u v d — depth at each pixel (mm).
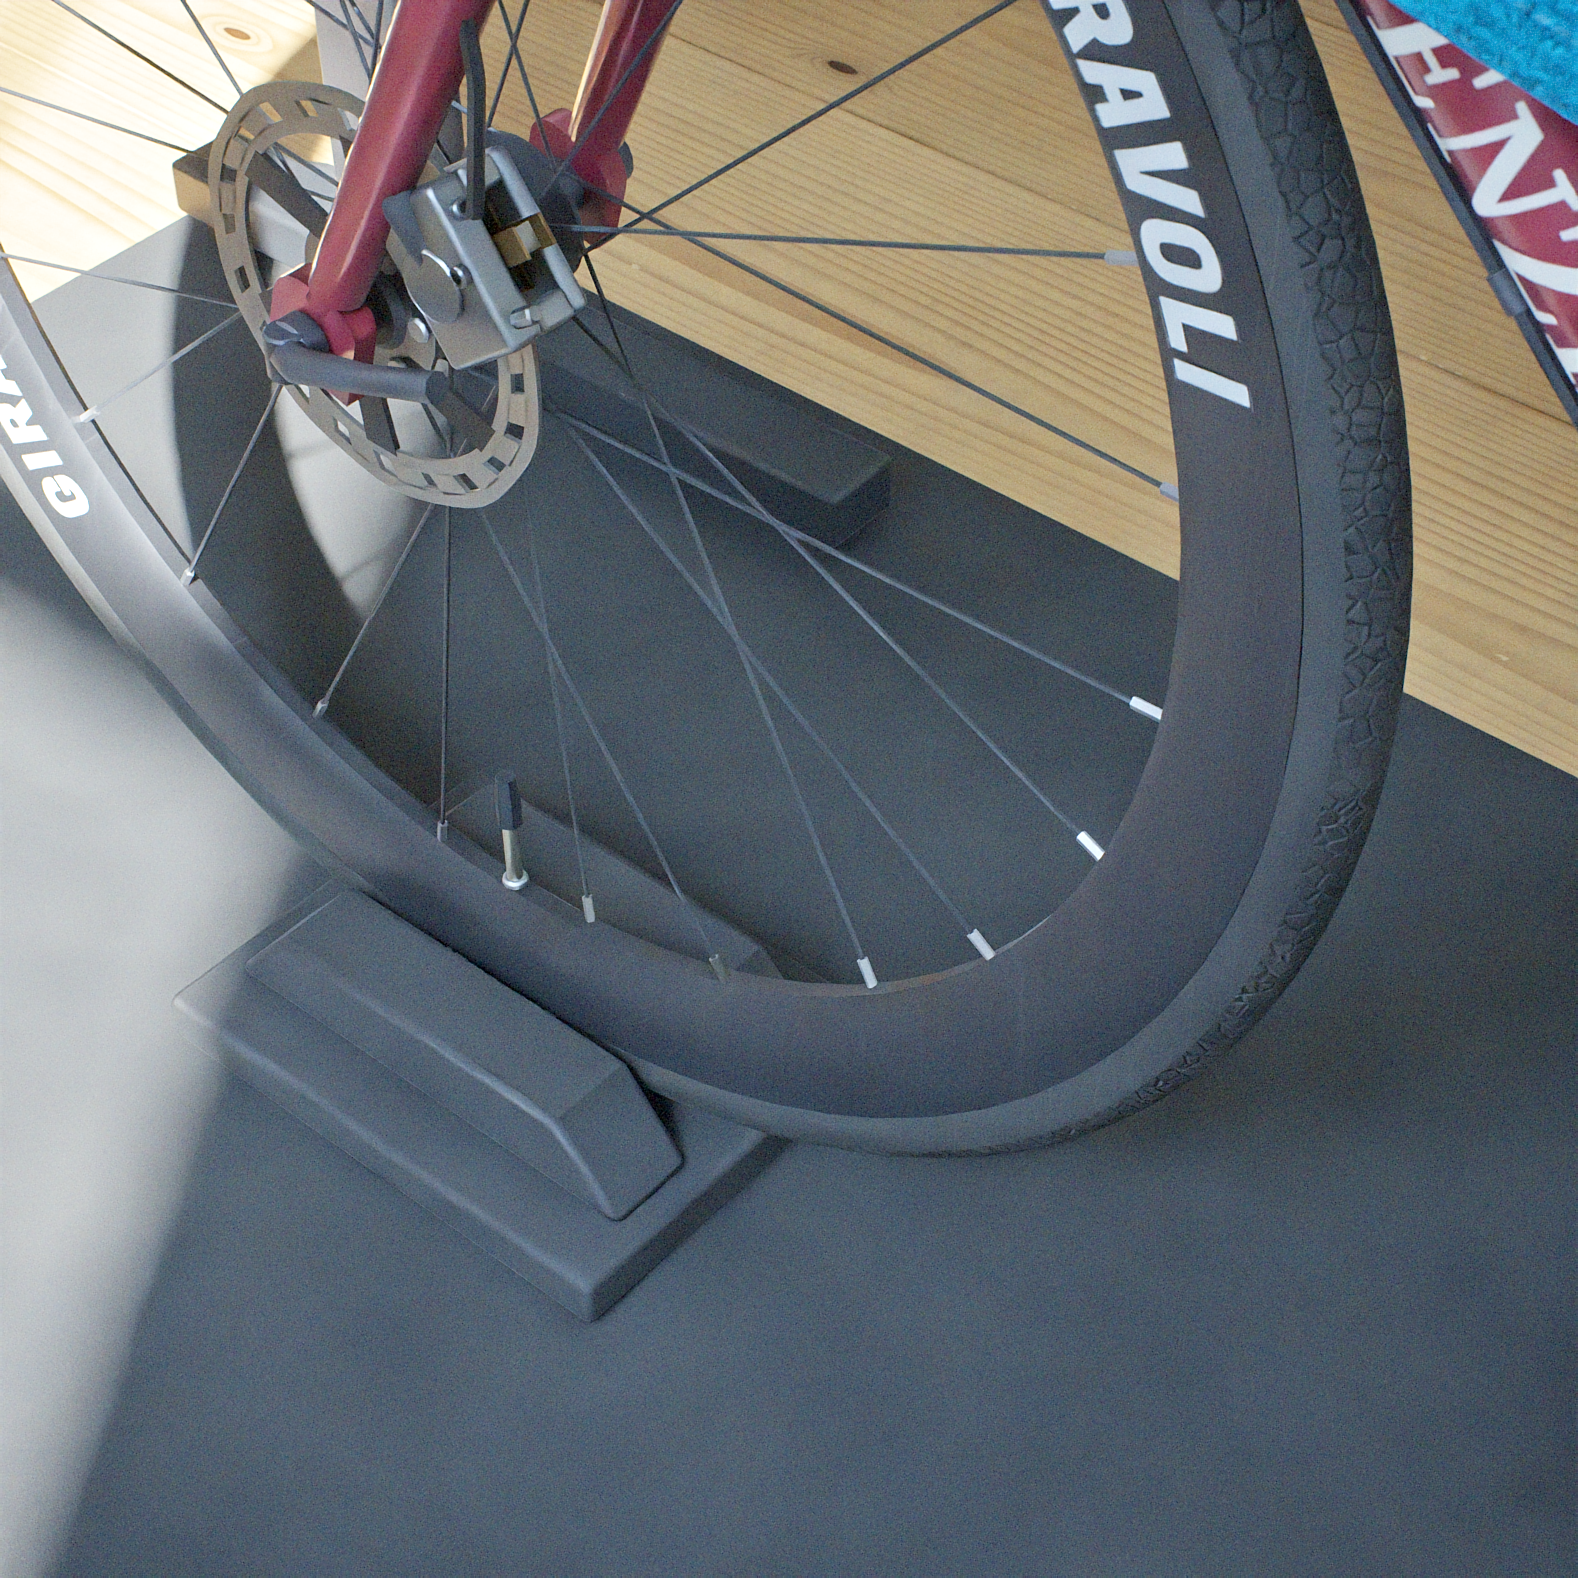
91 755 1334
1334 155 716
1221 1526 1050
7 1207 1155
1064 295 1588
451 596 1409
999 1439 1076
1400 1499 1057
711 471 1436
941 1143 1028
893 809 1305
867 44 1770
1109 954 918
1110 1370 1097
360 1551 1046
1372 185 1659
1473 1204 1149
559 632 1390
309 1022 1191
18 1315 1119
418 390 876
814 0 1807
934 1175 1162
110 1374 1100
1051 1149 1170
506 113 1720
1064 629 1388
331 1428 1082
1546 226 664
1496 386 1528
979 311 1578
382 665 1375
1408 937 1249
